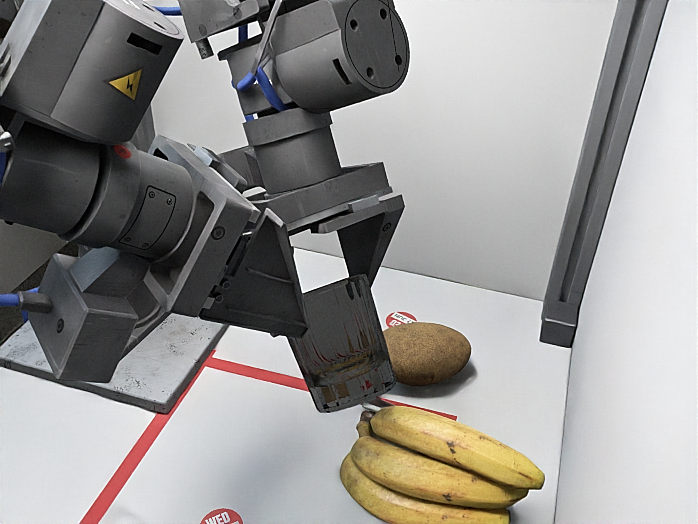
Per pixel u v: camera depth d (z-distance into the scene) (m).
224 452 0.690
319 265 0.941
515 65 0.743
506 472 0.574
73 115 0.321
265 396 0.750
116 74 0.319
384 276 0.926
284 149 0.477
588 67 0.721
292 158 0.478
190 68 0.866
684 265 0.347
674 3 0.589
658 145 0.510
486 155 0.809
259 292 0.427
